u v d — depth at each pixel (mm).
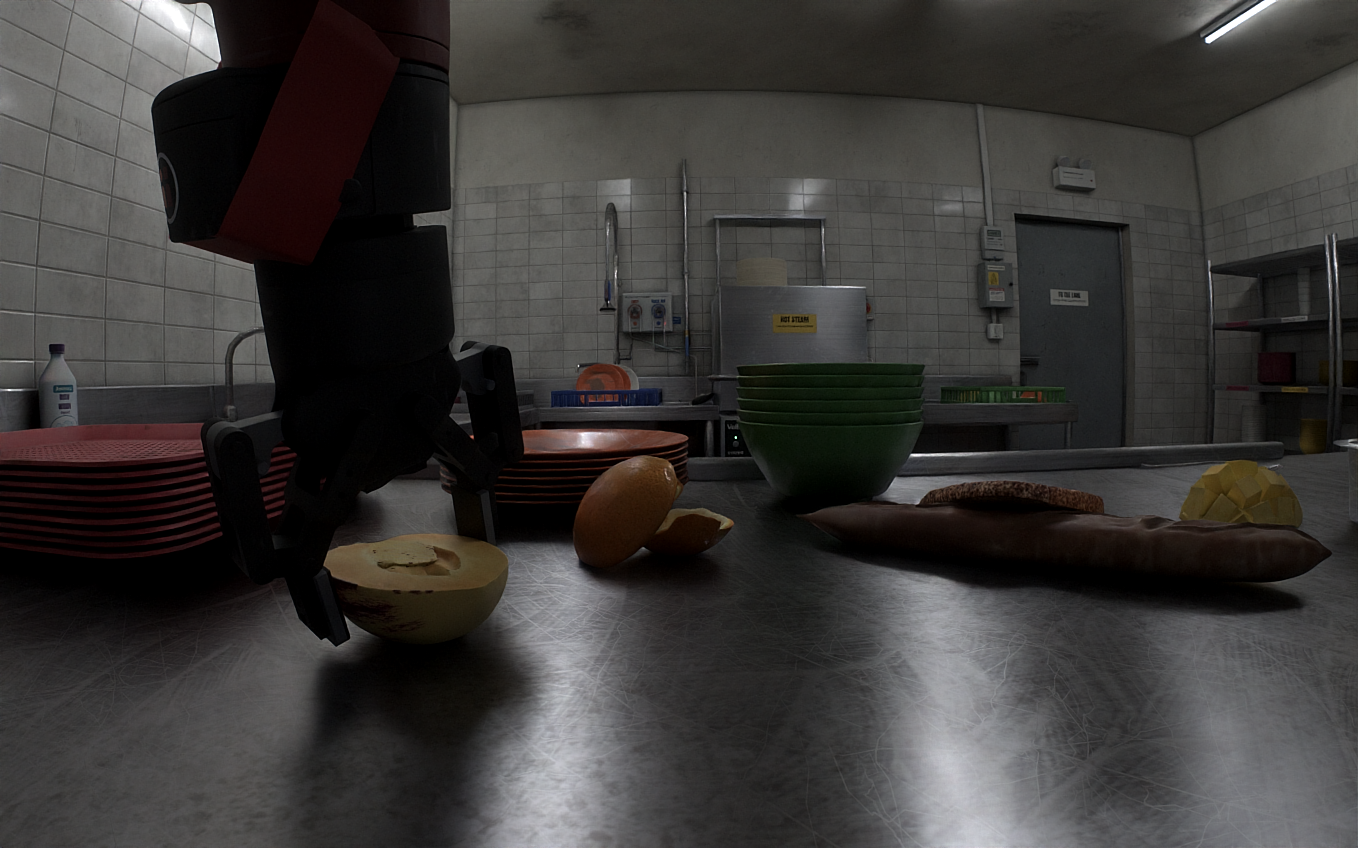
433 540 291
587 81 3247
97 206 1082
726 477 698
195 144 143
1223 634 209
